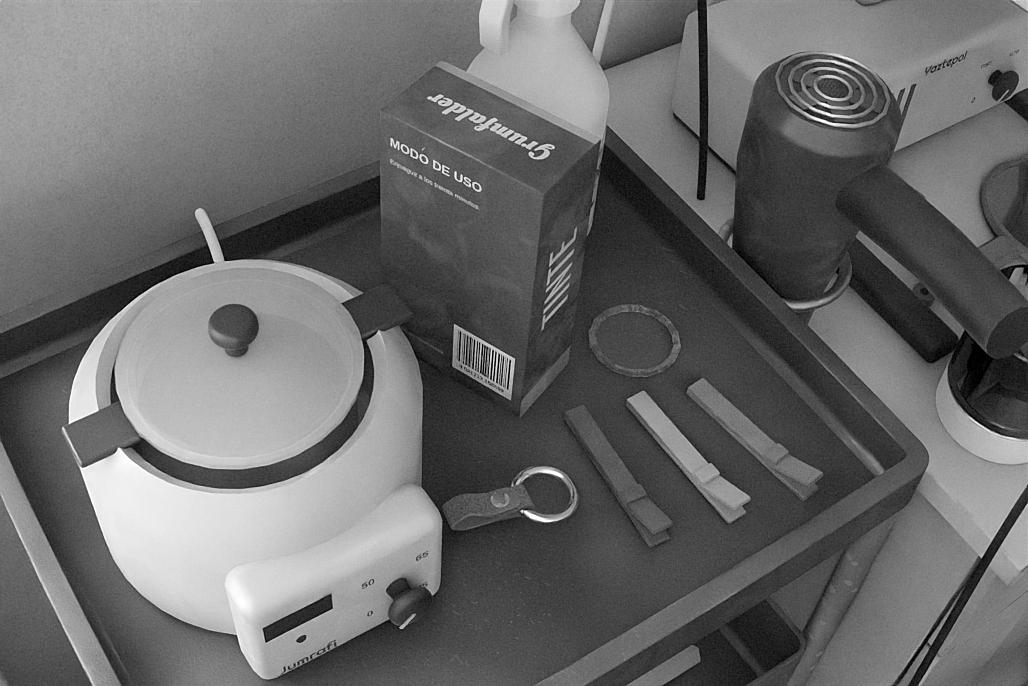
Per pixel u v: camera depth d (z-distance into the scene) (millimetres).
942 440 817
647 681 867
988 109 1043
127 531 561
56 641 1115
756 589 637
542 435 705
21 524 605
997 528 777
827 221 721
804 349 727
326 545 564
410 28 881
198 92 808
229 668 600
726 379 741
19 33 695
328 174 932
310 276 627
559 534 666
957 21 947
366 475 567
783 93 693
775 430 720
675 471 697
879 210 682
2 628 1053
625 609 641
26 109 734
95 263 852
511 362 680
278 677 599
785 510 687
